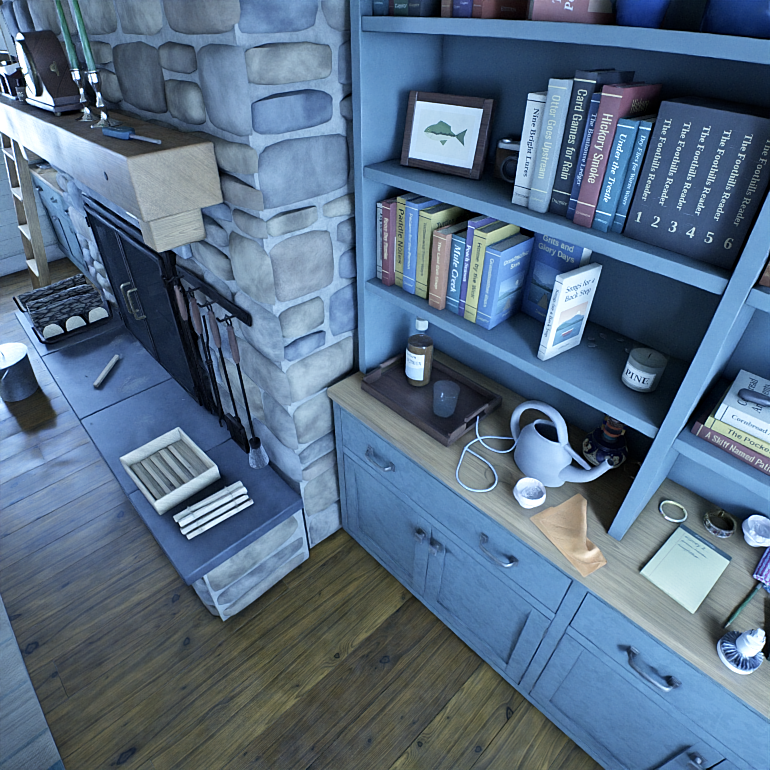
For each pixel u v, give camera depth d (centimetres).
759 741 89.6
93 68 123.7
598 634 112.7
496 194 103.7
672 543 110.2
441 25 88.9
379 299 148.9
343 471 178.6
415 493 147.1
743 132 66.3
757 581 102.9
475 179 111.0
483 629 154.8
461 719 155.6
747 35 61.6
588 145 83.3
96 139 117.7
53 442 253.7
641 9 72.8
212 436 200.1
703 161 71.7
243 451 193.7
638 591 101.8
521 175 95.1
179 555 156.4
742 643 86.7
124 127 119.1
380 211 129.5
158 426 204.4
